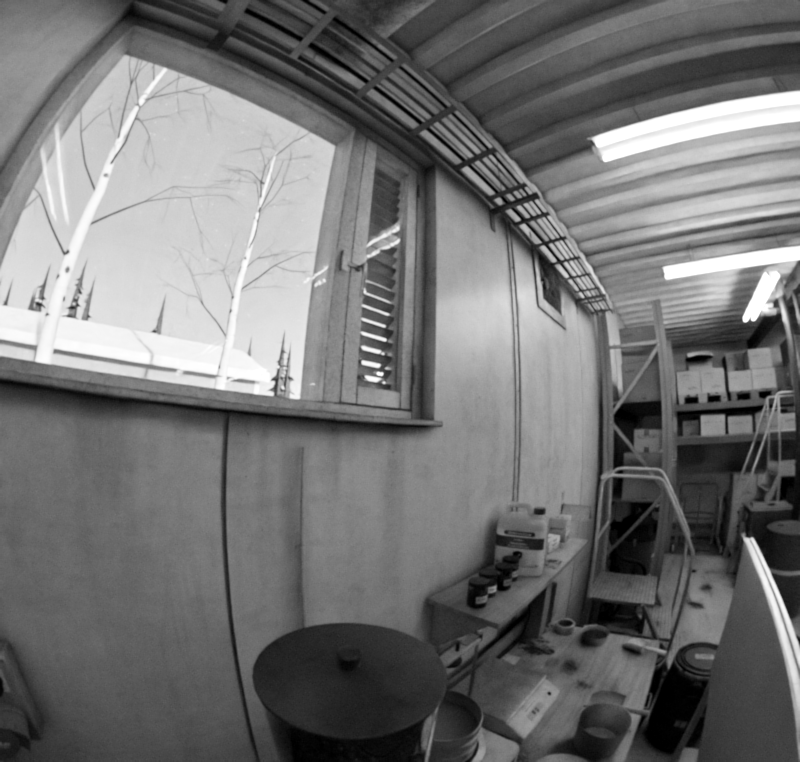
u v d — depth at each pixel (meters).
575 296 2.338
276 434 0.650
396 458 0.881
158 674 0.381
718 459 4.433
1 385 0.284
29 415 0.320
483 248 1.327
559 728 0.657
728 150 1.124
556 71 1.104
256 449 0.616
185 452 0.516
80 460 0.379
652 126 1.031
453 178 1.228
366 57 0.921
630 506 4.395
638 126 1.085
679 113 0.911
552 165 1.772
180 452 0.509
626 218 2.131
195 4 0.419
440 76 1.254
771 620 0.341
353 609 0.730
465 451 1.107
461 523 1.067
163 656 0.401
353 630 0.391
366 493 0.800
